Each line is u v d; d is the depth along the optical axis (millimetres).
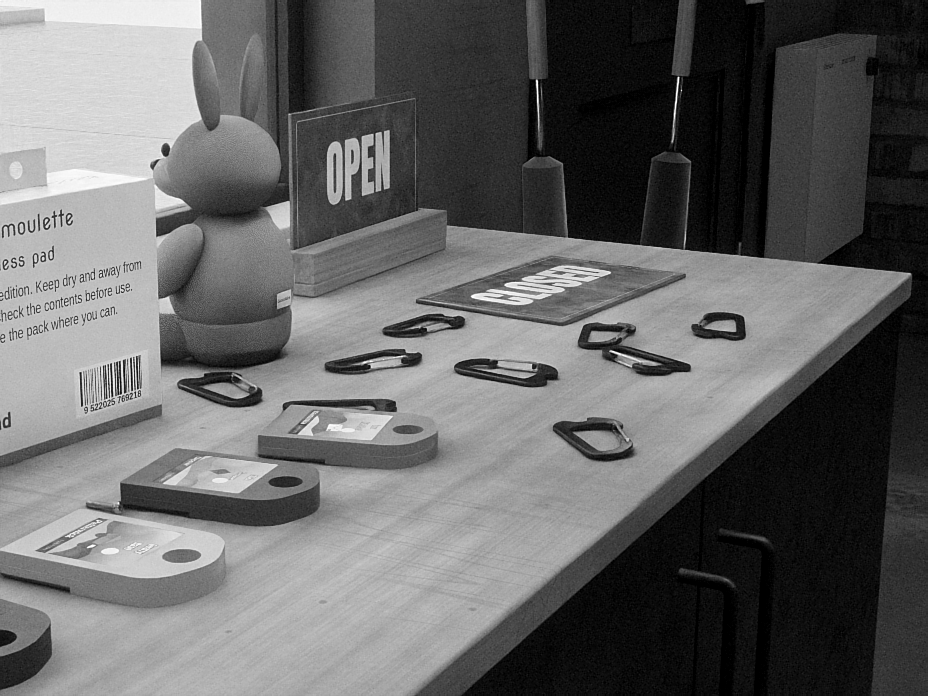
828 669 1571
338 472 1056
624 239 2685
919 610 2235
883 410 1651
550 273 1617
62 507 990
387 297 1528
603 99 2512
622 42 2536
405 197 1713
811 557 1456
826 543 1501
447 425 1154
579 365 1309
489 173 2173
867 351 1555
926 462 2835
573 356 1335
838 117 3339
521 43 2212
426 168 2016
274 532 955
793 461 1360
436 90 2015
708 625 1201
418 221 1684
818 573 1487
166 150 1288
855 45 3390
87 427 1113
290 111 1900
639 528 1016
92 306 1100
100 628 826
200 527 961
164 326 1292
